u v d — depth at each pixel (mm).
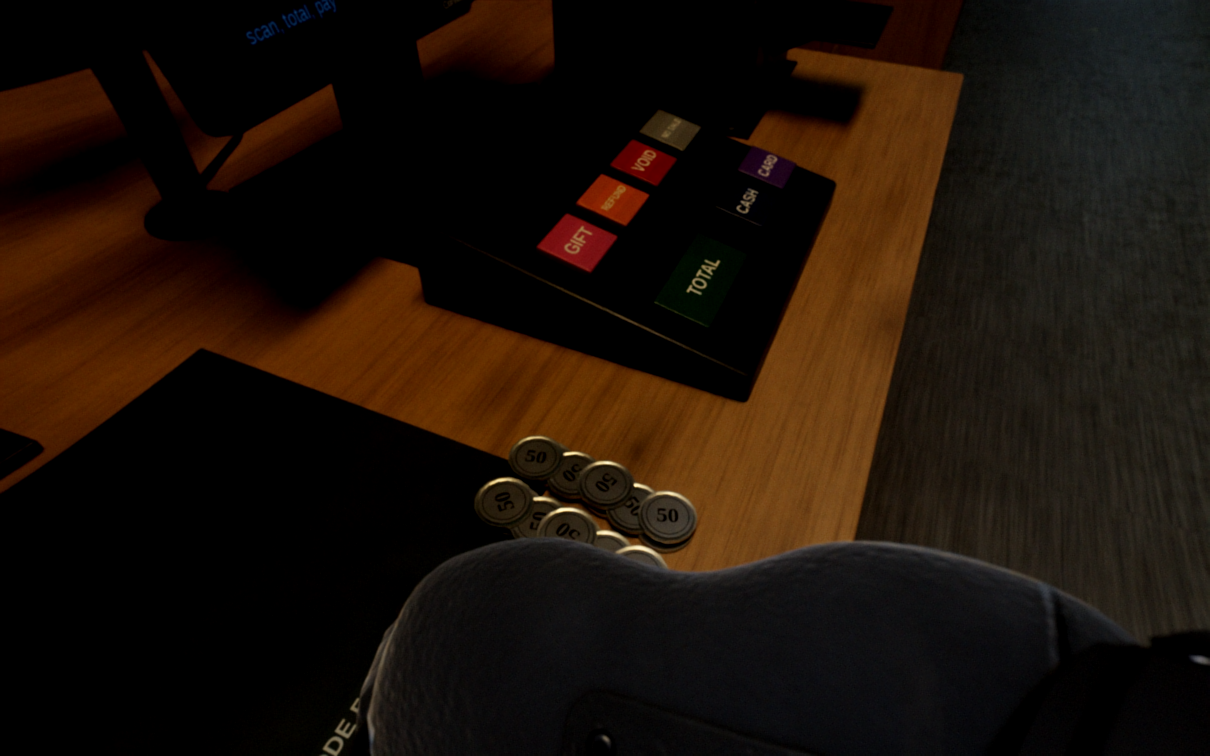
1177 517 1450
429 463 366
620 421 391
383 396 403
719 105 631
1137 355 1780
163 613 309
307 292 469
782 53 695
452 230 419
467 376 415
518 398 403
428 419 391
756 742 69
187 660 295
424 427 387
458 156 588
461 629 90
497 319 442
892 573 76
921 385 1700
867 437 385
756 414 396
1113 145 2540
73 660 297
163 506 347
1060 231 2165
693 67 619
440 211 430
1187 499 1481
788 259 464
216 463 365
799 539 340
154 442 375
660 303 402
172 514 344
